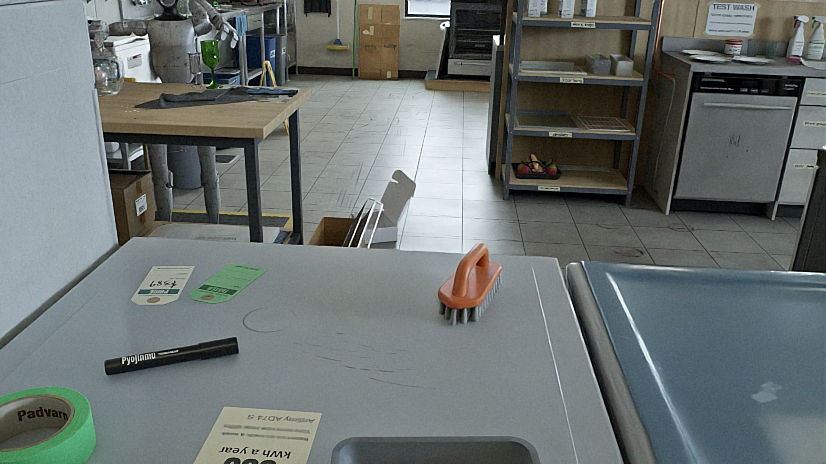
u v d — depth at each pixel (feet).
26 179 2.771
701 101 12.882
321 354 2.590
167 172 11.061
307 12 27.845
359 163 16.636
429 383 2.433
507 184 14.245
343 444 1.964
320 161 16.703
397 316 2.883
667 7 14.219
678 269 3.383
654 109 14.958
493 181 15.585
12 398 2.081
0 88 2.581
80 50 3.122
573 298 3.274
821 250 6.742
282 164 16.372
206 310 2.882
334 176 15.593
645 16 14.313
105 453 2.039
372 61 28.060
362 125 20.422
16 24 2.658
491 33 27.437
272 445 2.097
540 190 14.251
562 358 2.624
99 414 2.211
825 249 6.669
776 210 13.644
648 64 13.180
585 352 2.672
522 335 2.765
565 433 2.193
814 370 2.600
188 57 10.399
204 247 3.516
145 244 3.530
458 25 27.405
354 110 22.399
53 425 2.137
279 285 3.122
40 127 2.846
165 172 10.974
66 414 2.097
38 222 2.868
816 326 2.925
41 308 2.920
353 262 3.381
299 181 10.382
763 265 11.584
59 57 2.960
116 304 2.907
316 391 2.368
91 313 2.828
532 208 13.947
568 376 2.510
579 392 2.418
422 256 3.490
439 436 2.010
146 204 10.315
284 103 9.027
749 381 2.519
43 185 2.890
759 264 11.619
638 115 13.551
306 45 28.602
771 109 12.851
